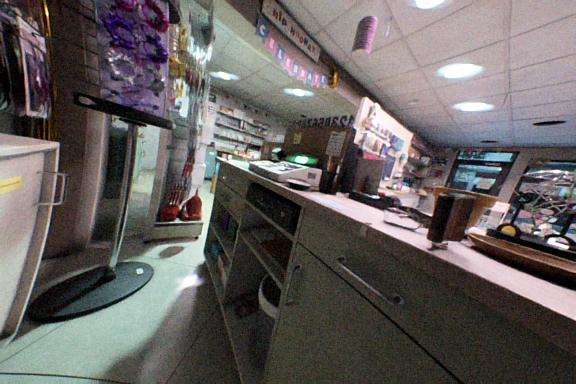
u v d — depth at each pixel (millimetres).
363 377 407
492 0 1580
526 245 487
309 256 552
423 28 1814
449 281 289
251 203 911
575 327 229
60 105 1211
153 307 1072
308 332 530
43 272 1238
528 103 2857
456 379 310
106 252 1441
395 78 2596
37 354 879
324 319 490
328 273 491
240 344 887
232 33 2469
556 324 235
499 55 2051
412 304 345
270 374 644
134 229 1786
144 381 808
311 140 1063
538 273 353
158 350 896
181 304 1108
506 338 276
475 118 3470
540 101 2792
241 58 2998
